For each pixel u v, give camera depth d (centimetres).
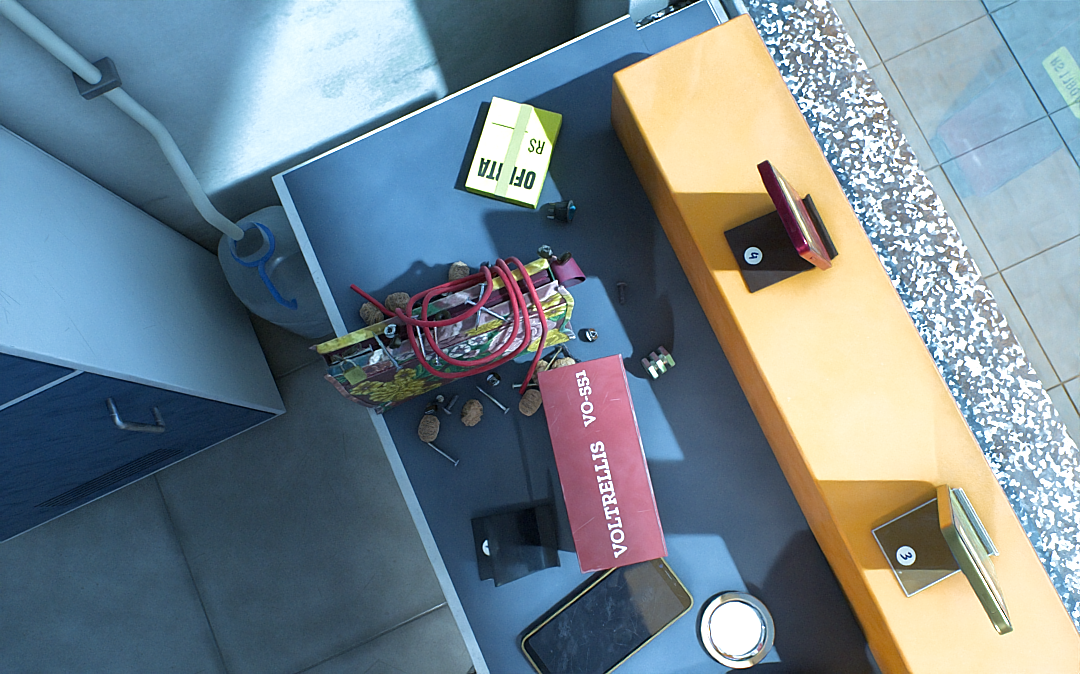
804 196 78.8
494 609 85.6
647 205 90.8
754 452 86.4
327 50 104.3
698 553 85.3
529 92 93.4
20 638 143.7
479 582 86.1
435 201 92.2
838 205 78.5
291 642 141.1
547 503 86.9
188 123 105.9
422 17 106.3
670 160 80.0
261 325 149.3
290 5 93.8
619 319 89.2
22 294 79.5
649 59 81.6
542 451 87.6
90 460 117.1
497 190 90.2
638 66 81.5
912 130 147.6
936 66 149.1
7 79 85.9
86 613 143.7
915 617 72.9
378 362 76.2
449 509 87.3
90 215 101.1
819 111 94.4
